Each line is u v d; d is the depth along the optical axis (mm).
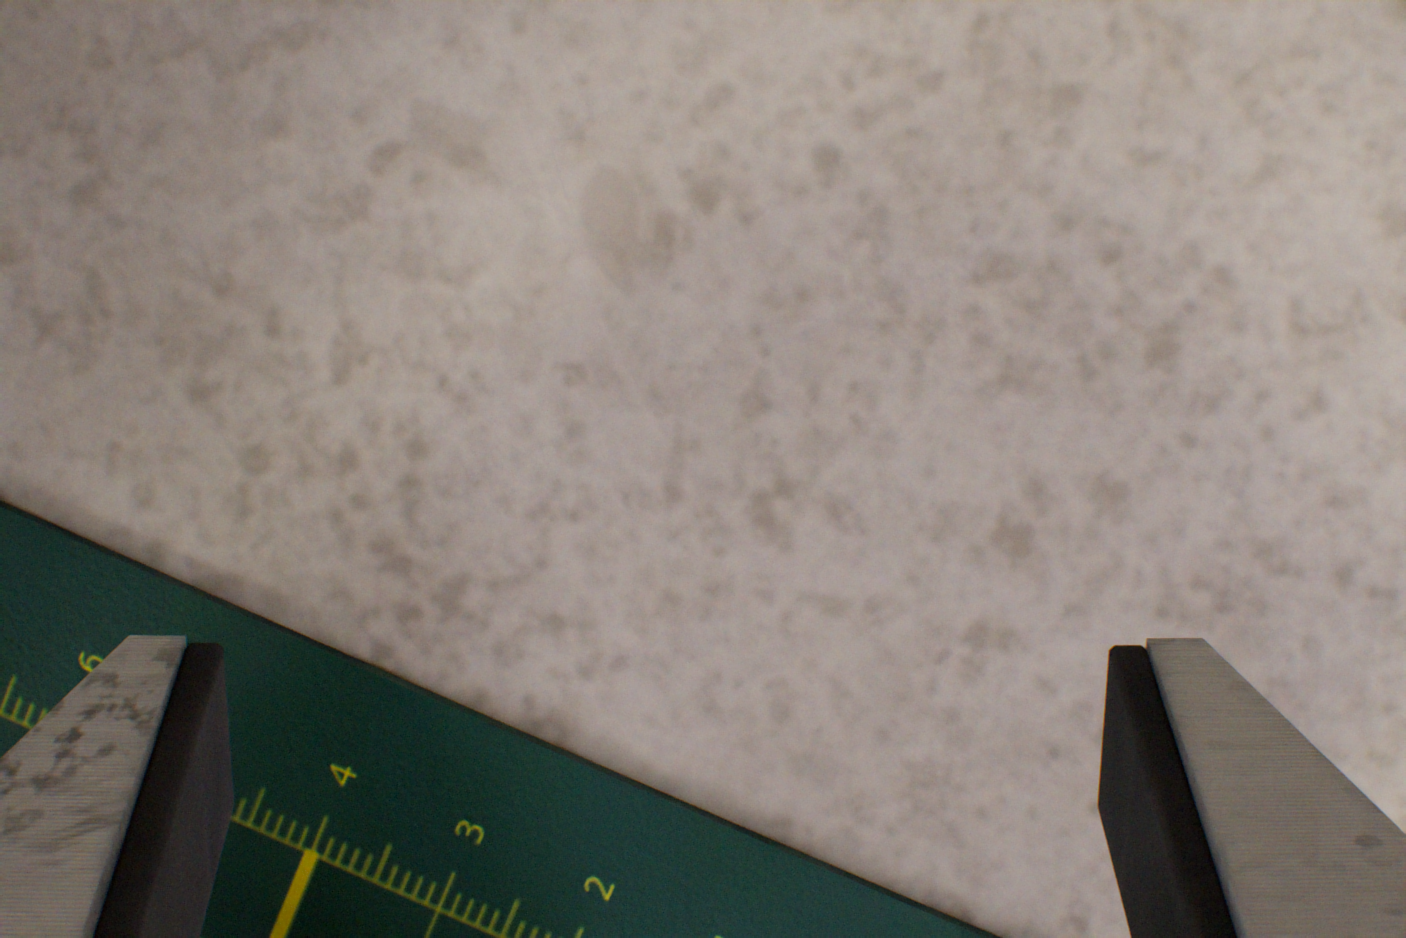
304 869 272
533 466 268
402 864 272
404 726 270
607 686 270
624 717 271
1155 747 145
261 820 272
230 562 272
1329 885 131
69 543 270
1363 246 260
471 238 266
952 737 268
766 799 271
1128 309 262
